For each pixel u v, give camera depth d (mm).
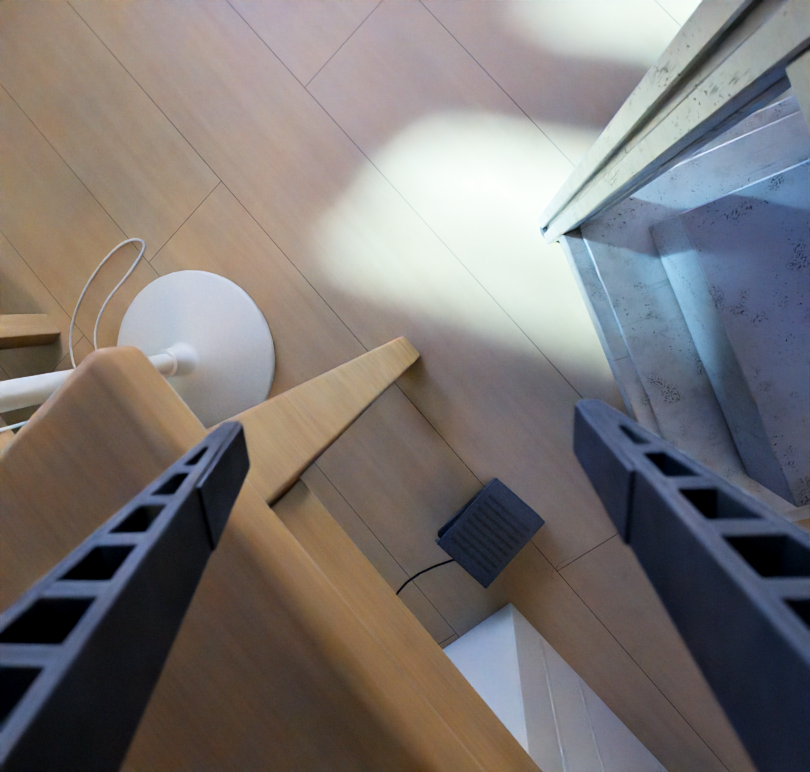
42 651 72
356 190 855
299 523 254
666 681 826
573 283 787
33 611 82
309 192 876
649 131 322
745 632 67
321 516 275
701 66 244
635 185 430
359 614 241
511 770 249
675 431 643
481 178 802
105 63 946
